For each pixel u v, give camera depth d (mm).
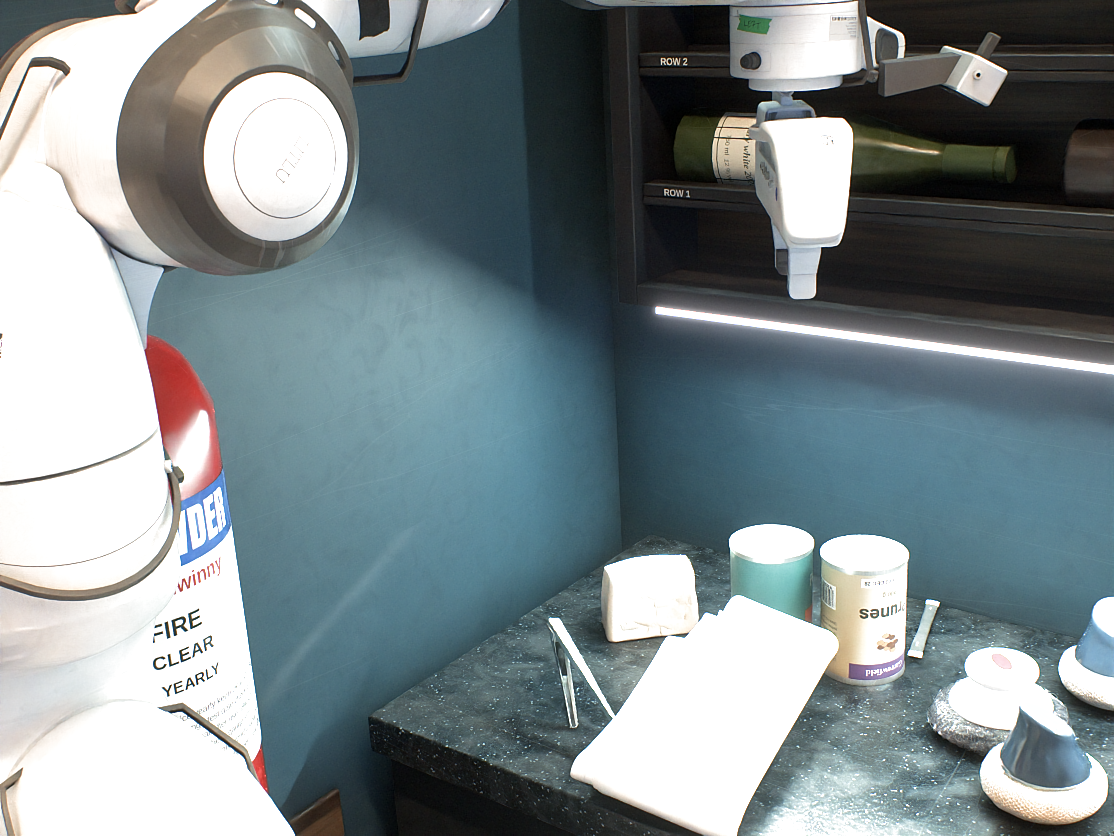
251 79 546
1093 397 1185
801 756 1100
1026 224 1059
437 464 1280
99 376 581
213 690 874
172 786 607
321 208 577
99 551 594
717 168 1225
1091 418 1191
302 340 1120
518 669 1256
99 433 584
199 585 851
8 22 875
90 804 605
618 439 1518
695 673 1101
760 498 1426
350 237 1145
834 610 1190
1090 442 1198
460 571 1333
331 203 582
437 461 1279
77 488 581
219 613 871
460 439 1301
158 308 1002
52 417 569
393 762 1224
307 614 1174
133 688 693
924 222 1107
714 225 1340
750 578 1208
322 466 1161
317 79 567
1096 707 1145
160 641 839
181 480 646
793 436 1380
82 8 915
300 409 1130
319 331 1133
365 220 1156
